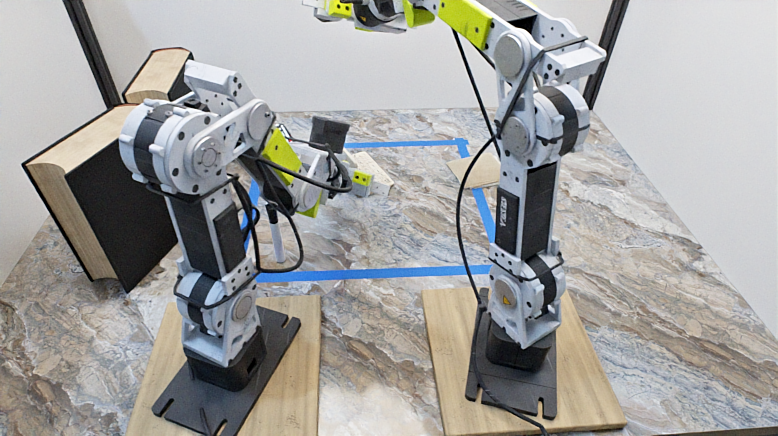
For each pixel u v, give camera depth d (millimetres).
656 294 864
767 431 698
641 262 923
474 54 1257
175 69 935
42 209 972
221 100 567
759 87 810
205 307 577
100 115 795
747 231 846
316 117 751
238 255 586
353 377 732
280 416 667
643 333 801
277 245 872
